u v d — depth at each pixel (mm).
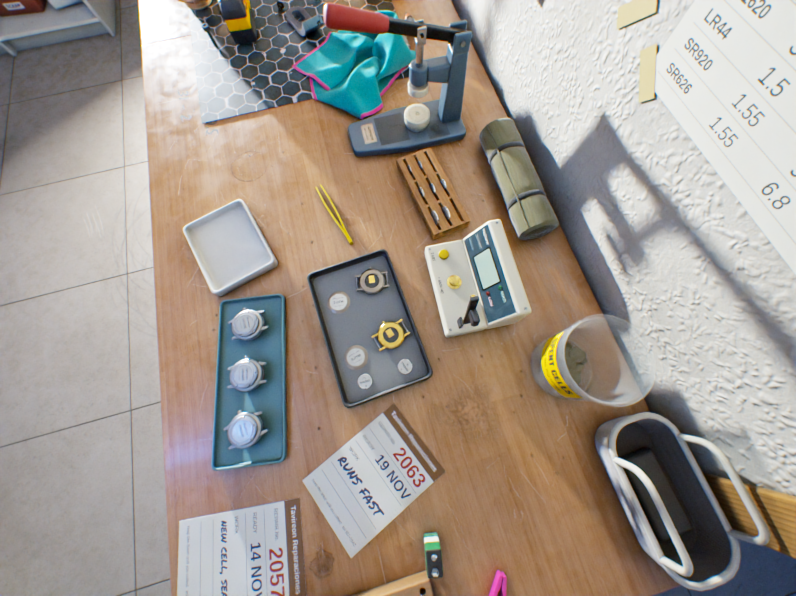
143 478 1186
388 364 440
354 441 415
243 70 608
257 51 623
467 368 441
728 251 289
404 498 395
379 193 526
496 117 570
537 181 477
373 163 544
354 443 414
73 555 1117
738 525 342
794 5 210
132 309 1380
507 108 582
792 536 292
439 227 490
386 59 564
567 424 419
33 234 1494
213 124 572
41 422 1248
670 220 335
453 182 531
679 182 315
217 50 625
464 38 419
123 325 1360
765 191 250
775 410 286
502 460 407
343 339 451
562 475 401
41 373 1304
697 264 319
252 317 436
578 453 408
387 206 519
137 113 1702
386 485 399
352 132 544
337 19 364
